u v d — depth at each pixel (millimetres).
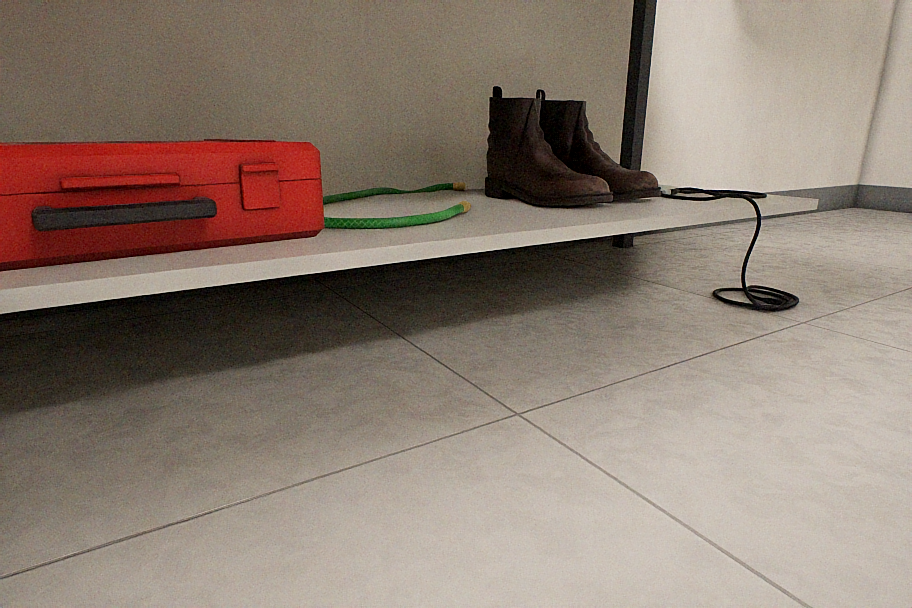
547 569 393
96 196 518
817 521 441
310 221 646
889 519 443
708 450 542
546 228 725
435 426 587
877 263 1334
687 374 714
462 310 973
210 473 504
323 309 978
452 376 708
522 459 527
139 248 550
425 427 585
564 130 1079
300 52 1052
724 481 493
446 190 1297
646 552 409
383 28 1123
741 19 1686
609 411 618
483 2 1224
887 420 598
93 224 489
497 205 959
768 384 685
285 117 1068
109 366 737
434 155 1257
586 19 1382
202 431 576
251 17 994
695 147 1724
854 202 2362
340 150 1141
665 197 1082
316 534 428
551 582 382
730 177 1858
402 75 1169
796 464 518
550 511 454
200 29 958
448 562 400
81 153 505
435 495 474
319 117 1102
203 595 370
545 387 677
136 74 926
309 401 641
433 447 547
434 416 607
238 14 982
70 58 875
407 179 1237
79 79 888
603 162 1041
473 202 1001
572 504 463
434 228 724
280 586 378
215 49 977
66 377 703
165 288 502
